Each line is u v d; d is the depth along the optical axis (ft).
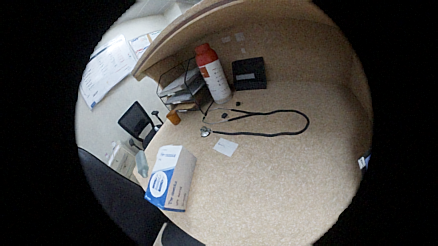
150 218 0.809
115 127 3.229
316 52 0.920
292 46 1.085
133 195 0.745
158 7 2.629
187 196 0.769
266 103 1.334
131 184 0.831
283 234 0.318
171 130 1.664
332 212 0.215
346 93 0.814
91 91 1.582
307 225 0.278
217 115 1.504
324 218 0.229
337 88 0.976
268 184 0.666
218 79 1.388
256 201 0.602
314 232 0.189
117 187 0.587
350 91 0.779
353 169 0.299
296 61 1.245
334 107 0.818
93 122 1.925
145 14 2.514
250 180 0.744
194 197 0.760
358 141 0.386
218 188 0.775
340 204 0.207
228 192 0.725
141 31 3.168
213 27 0.895
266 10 0.471
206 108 1.751
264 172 0.750
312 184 0.496
